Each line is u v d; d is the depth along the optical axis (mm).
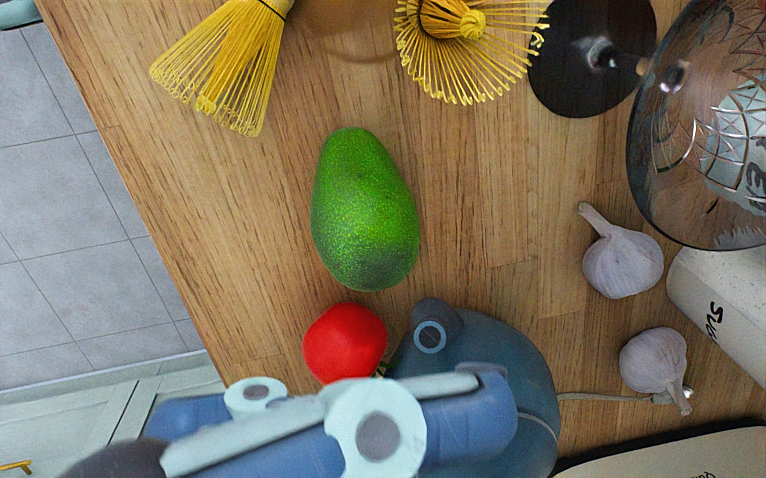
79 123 1112
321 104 279
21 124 1096
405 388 62
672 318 409
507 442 68
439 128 296
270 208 308
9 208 1190
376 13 259
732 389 472
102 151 1151
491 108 294
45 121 1100
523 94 292
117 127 270
